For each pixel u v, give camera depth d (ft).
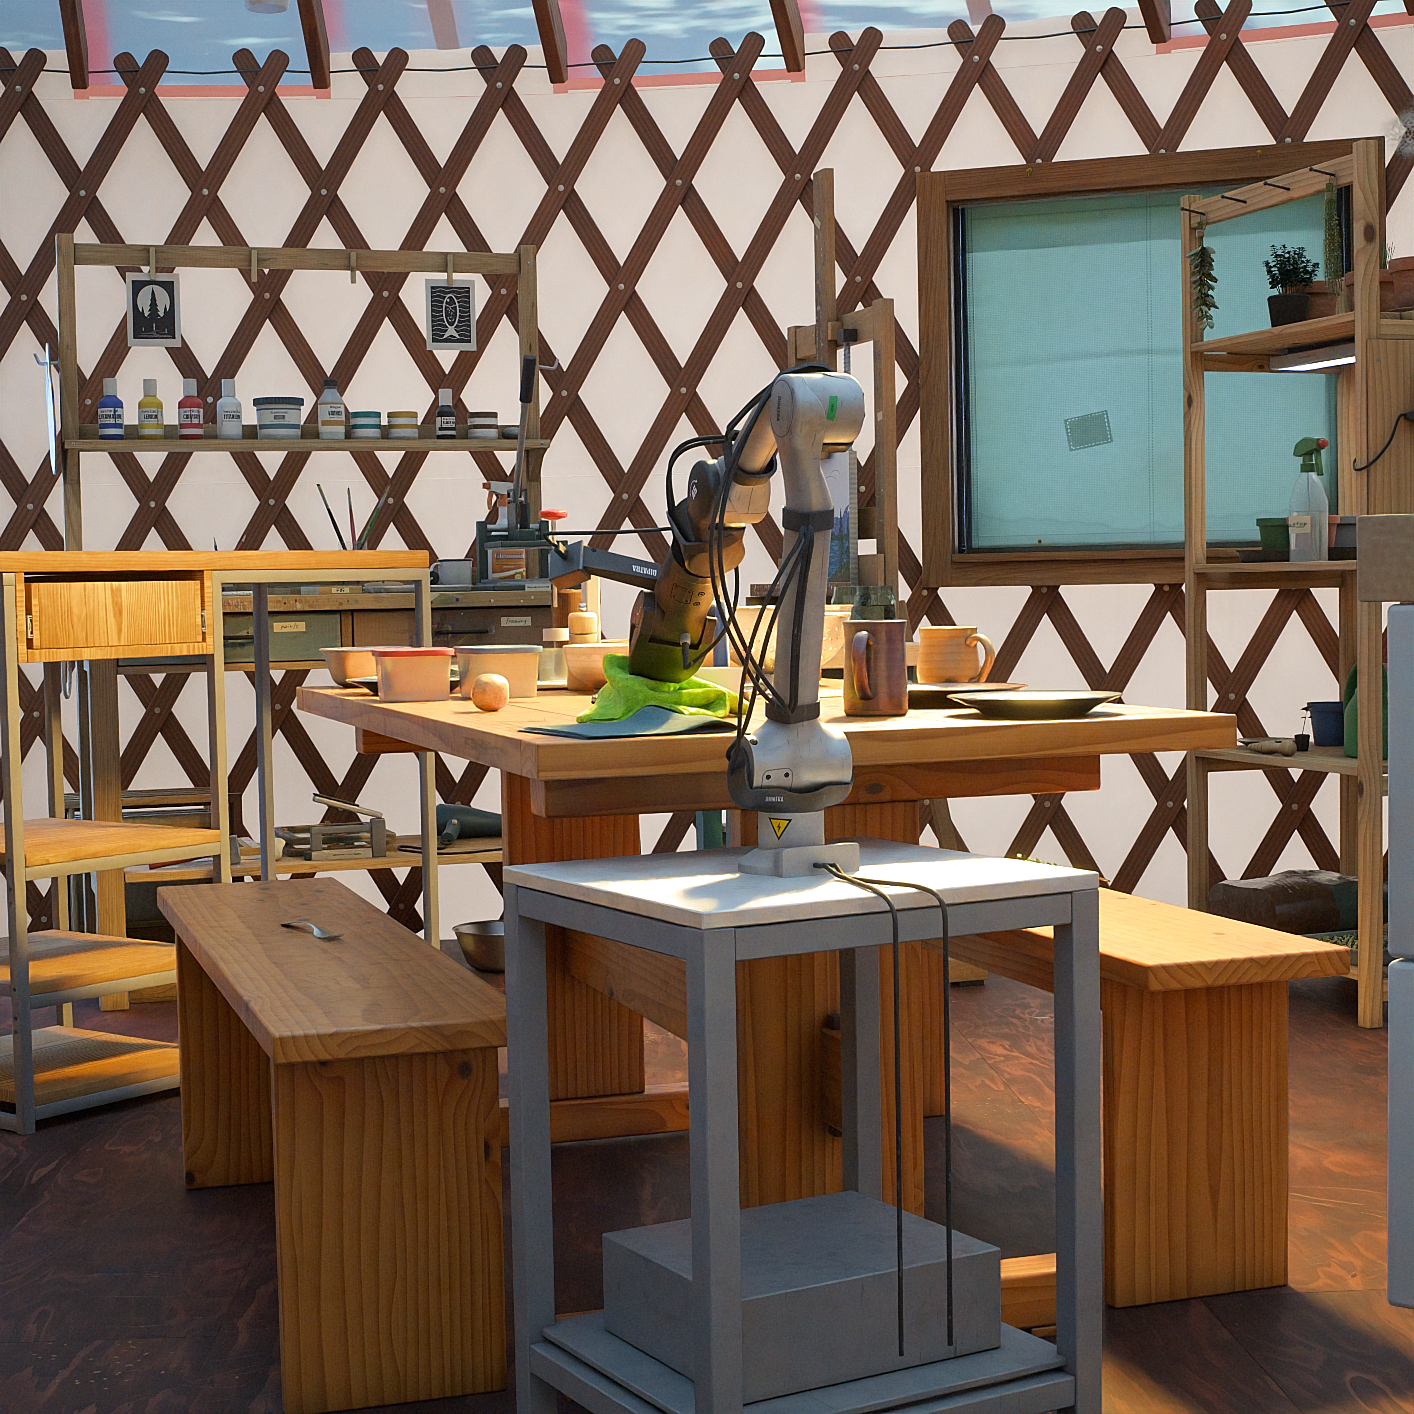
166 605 13.461
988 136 18.690
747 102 19.021
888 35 18.827
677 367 19.228
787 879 7.221
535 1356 7.663
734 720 8.616
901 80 18.855
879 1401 6.970
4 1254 10.403
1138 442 18.277
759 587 18.097
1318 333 15.637
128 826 14.132
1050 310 18.473
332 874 19.630
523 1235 7.689
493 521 19.379
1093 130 18.426
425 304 19.419
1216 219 16.409
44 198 19.033
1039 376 18.537
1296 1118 12.567
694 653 8.402
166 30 18.854
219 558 13.795
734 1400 6.647
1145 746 8.280
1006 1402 7.149
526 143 19.233
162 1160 12.117
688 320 19.289
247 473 19.310
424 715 9.373
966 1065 14.151
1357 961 15.252
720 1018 6.577
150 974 13.428
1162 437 18.209
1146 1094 9.333
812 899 6.752
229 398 17.937
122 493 19.263
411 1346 8.399
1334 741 16.840
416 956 9.429
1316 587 17.290
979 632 18.938
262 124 19.270
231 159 19.130
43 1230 10.795
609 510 19.320
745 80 18.987
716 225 19.118
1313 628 17.890
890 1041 8.792
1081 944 7.219
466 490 19.491
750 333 19.218
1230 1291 9.504
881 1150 8.801
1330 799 17.991
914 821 8.783
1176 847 18.512
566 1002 12.198
